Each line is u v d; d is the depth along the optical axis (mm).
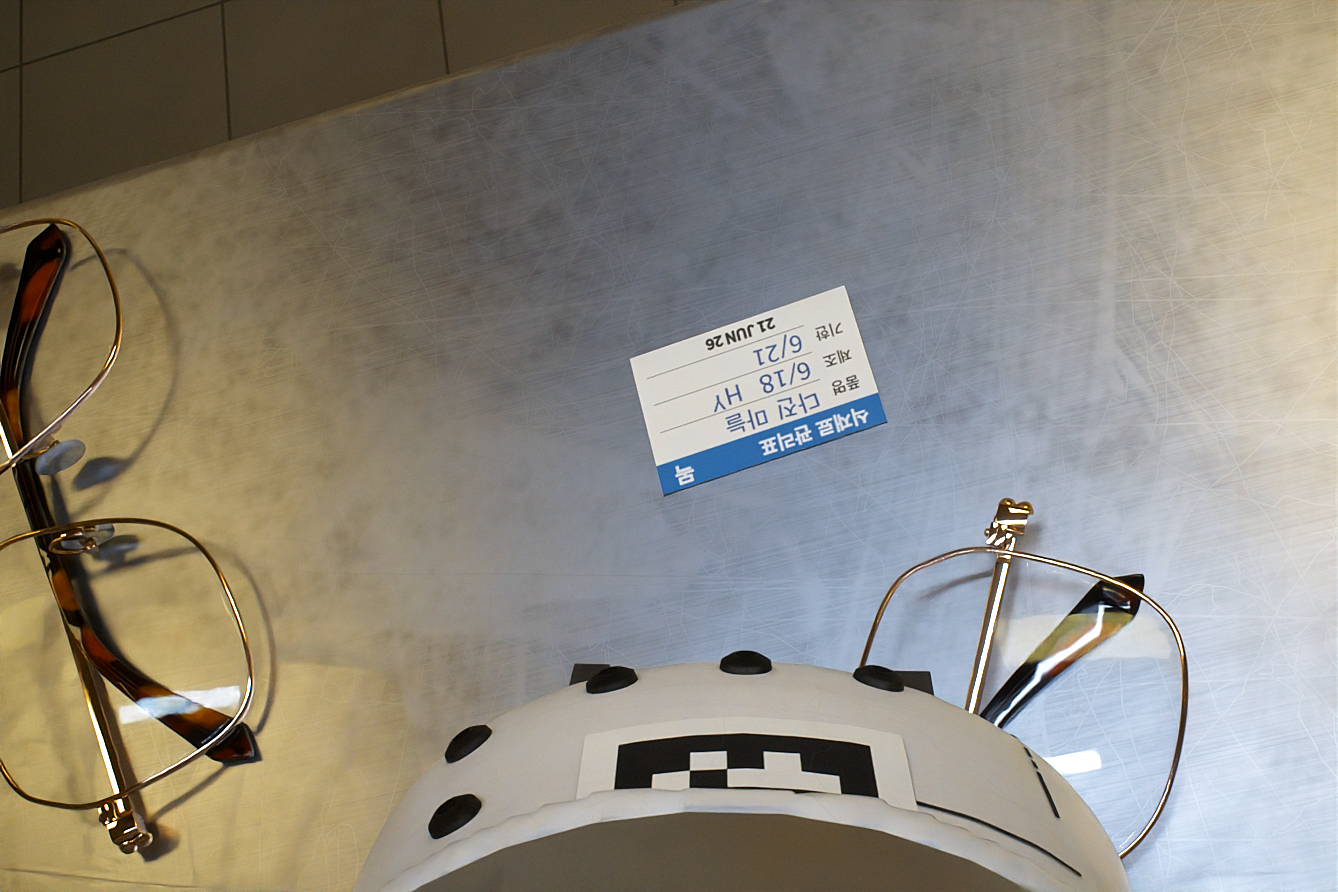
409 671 335
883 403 331
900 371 333
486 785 156
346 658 340
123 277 389
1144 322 324
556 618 332
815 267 346
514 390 353
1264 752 290
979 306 334
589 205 365
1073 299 329
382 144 385
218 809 334
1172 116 339
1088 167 339
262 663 344
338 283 374
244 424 366
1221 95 338
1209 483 310
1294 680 293
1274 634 297
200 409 370
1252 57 339
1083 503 314
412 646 337
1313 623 296
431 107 385
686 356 345
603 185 366
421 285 368
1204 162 333
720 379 341
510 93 381
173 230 390
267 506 357
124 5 1618
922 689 198
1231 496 308
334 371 365
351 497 353
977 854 120
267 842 329
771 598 322
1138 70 344
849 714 160
